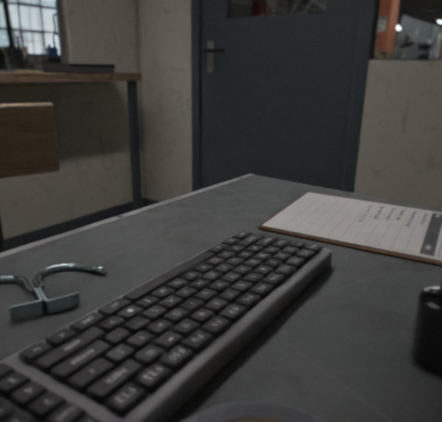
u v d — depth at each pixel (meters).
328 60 2.027
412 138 1.874
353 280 0.493
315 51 2.053
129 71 2.688
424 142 1.850
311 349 0.371
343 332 0.396
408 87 1.835
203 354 0.331
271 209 0.733
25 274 0.494
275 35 2.155
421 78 1.797
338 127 2.075
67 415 0.266
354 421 0.296
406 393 0.323
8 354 0.358
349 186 2.098
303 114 2.167
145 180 2.962
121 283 0.477
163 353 0.328
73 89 2.407
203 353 0.332
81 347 0.336
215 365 0.333
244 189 0.849
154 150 2.840
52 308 0.416
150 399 0.286
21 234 2.330
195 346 0.331
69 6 2.292
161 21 2.546
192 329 0.355
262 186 0.872
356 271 0.515
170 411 0.293
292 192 0.834
